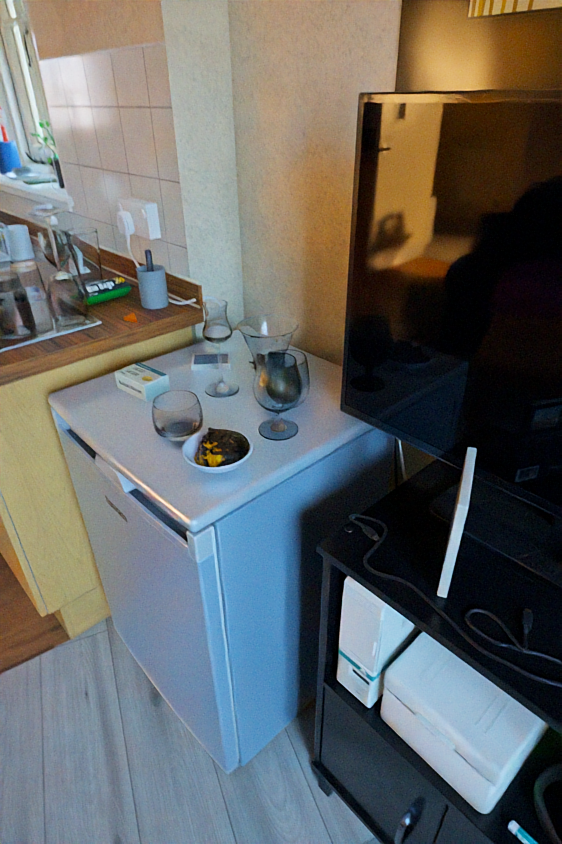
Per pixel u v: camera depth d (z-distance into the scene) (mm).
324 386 1120
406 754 863
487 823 781
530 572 734
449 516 824
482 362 757
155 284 1304
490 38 784
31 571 1366
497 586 724
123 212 1369
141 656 1368
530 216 634
